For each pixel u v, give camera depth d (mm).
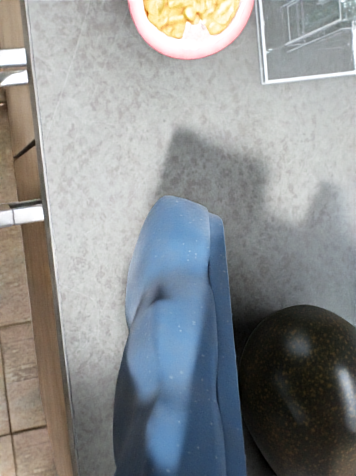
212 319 101
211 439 84
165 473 78
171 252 114
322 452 277
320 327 278
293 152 333
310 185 337
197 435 83
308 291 340
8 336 1184
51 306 577
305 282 339
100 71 304
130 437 89
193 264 112
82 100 303
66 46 299
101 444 316
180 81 315
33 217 447
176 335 96
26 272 1088
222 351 98
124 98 308
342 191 342
